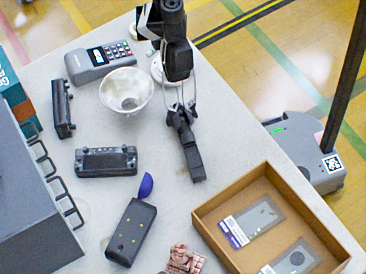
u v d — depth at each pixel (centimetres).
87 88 142.5
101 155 129.1
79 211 123.0
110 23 153.0
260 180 126.7
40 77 145.2
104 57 142.7
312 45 239.1
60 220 103.0
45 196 101.9
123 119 137.2
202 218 122.9
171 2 107.6
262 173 126.0
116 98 136.3
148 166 130.5
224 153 131.1
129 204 121.1
